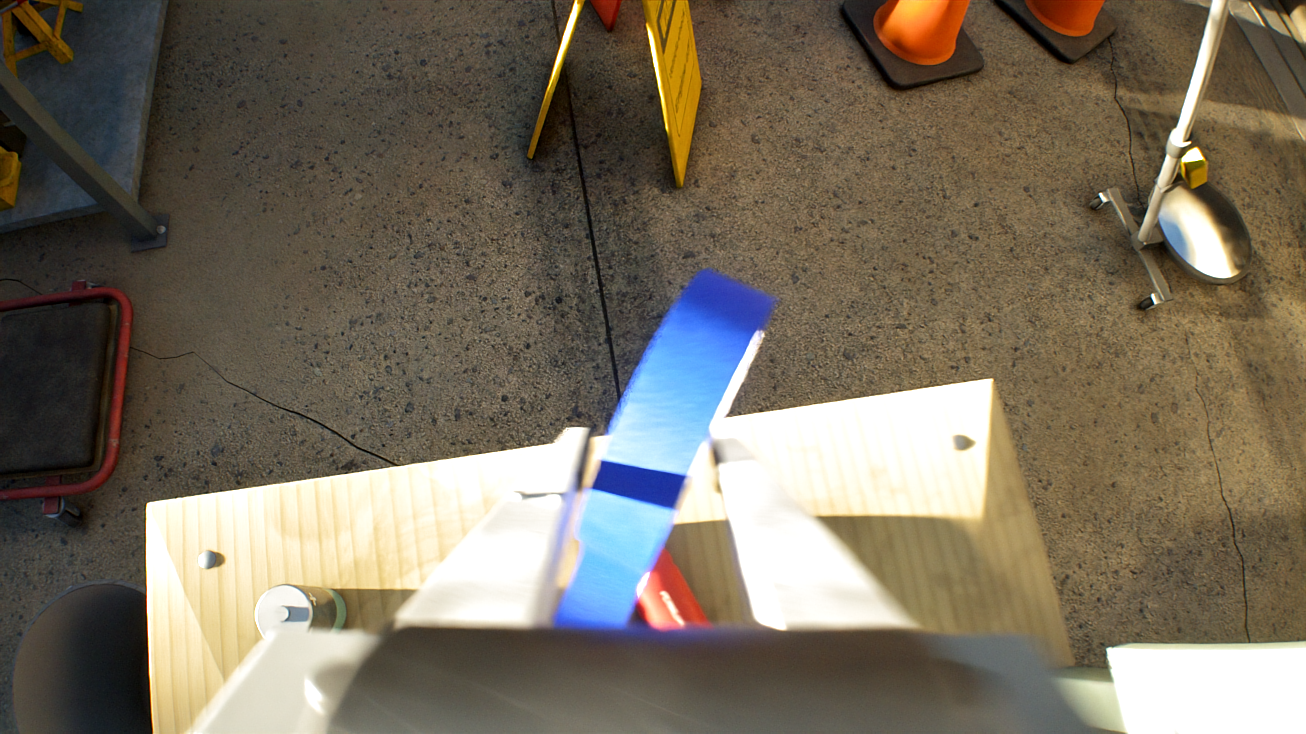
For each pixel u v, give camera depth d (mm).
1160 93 1688
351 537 436
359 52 1514
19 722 819
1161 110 1669
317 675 67
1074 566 1286
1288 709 237
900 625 56
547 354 1332
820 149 1524
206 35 1506
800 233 1454
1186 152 991
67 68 1336
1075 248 1504
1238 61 1778
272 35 1515
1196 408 1411
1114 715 367
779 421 481
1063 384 1399
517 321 1347
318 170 1415
